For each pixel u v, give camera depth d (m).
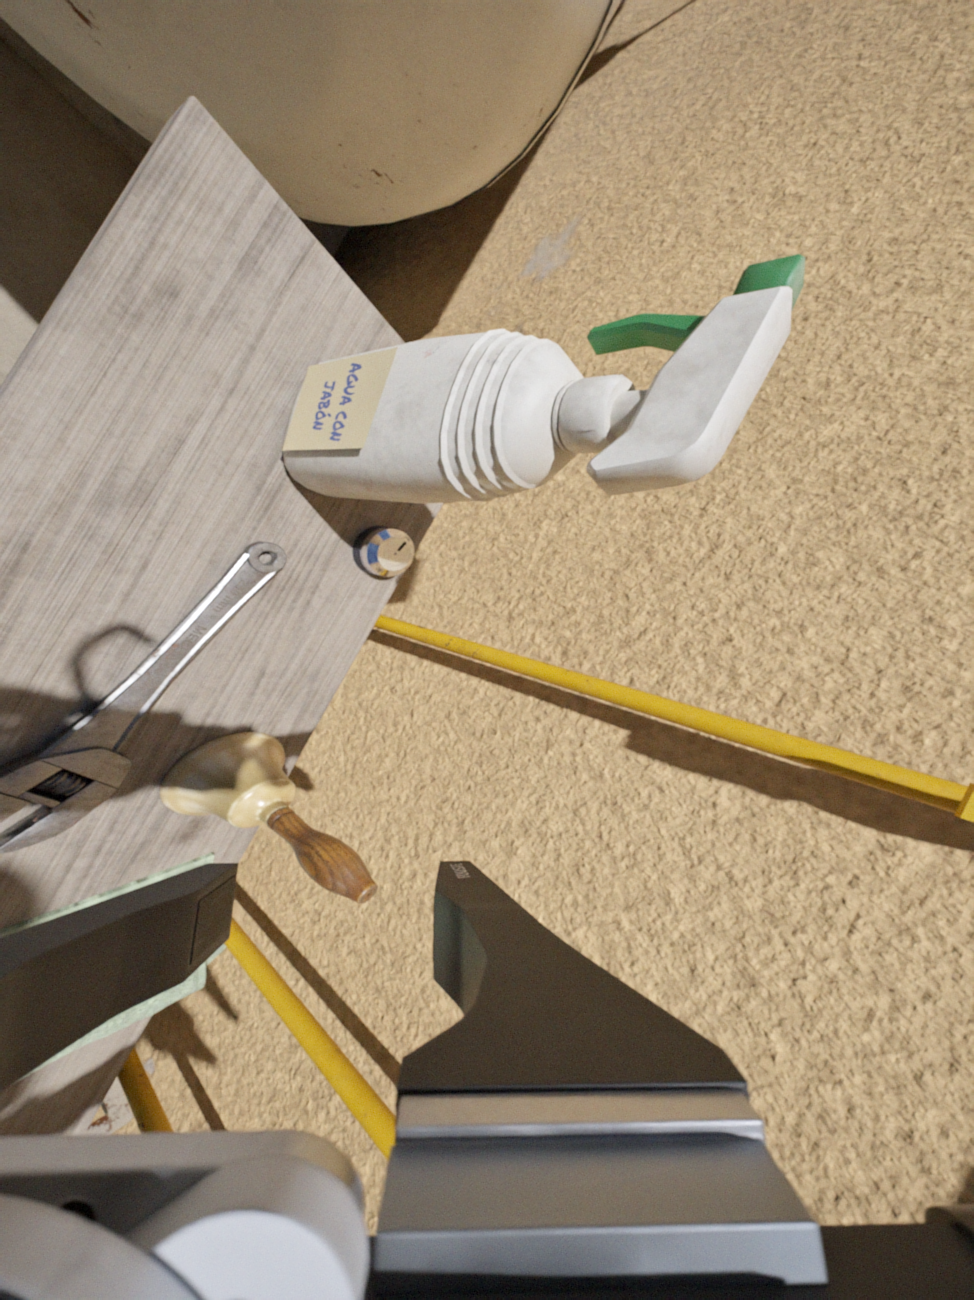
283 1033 0.355
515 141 0.370
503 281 0.532
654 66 0.518
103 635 0.224
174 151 0.177
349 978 0.342
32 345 0.170
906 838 0.217
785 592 0.277
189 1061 0.393
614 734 0.301
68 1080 0.313
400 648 0.425
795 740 0.211
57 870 0.252
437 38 0.281
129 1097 0.346
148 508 0.217
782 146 0.389
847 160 0.353
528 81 0.313
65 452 0.188
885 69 0.362
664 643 0.304
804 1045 0.212
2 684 0.202
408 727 0.390
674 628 0.304
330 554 0.306
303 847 0.241
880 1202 0.187
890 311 0.300
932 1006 0.197
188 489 0.227
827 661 0.255
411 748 0.381
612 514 0.356
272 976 0.323
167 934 0.101
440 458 0.184
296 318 0.233
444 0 0.264
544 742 0.324
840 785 0.236
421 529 0.361
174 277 0.192
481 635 0.383
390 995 0.321
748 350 0.134
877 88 0.360
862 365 0.298
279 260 0.218
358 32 0.276
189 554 0.239
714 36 0.482
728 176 0.409
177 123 0.175
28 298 0.576
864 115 0.358
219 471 0.234
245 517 0.253
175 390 0.207
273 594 0.285
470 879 0.114
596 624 0.333
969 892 0.202
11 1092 0.284
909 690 0.234
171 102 0.347
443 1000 0.302
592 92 0.566
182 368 0.206
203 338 0.207
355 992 0.335
